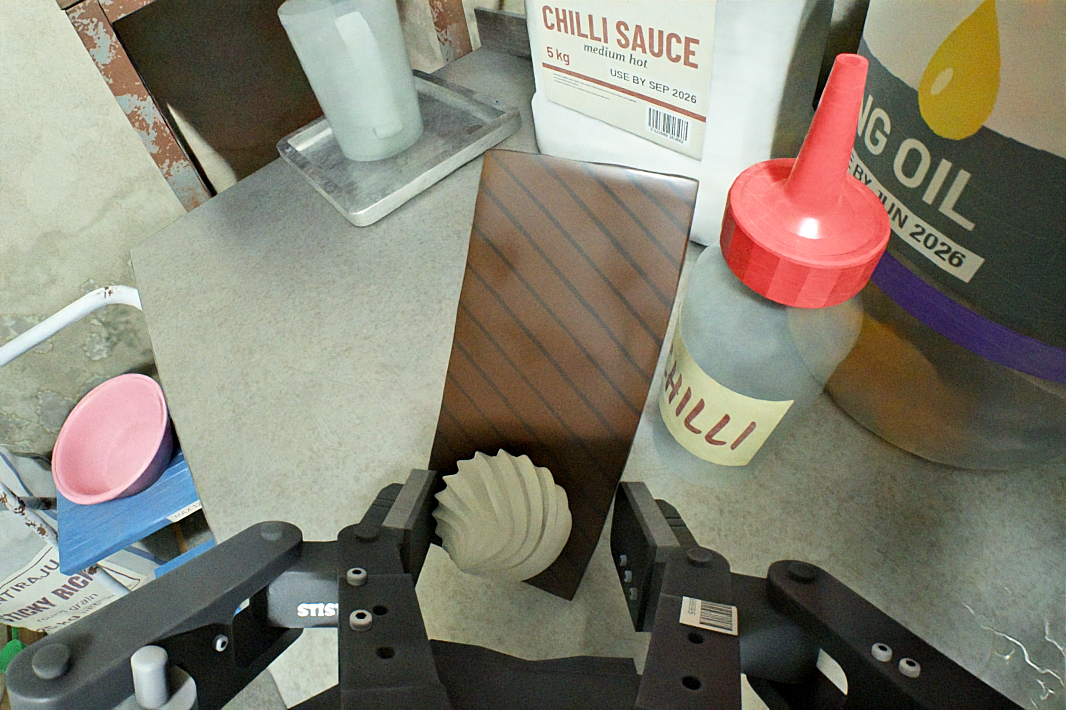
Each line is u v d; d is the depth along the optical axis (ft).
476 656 0.194
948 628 0.365
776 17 0.593
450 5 1.846
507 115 1.365
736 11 0.606
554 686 0.169
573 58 0.940
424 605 0.595
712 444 0.514
